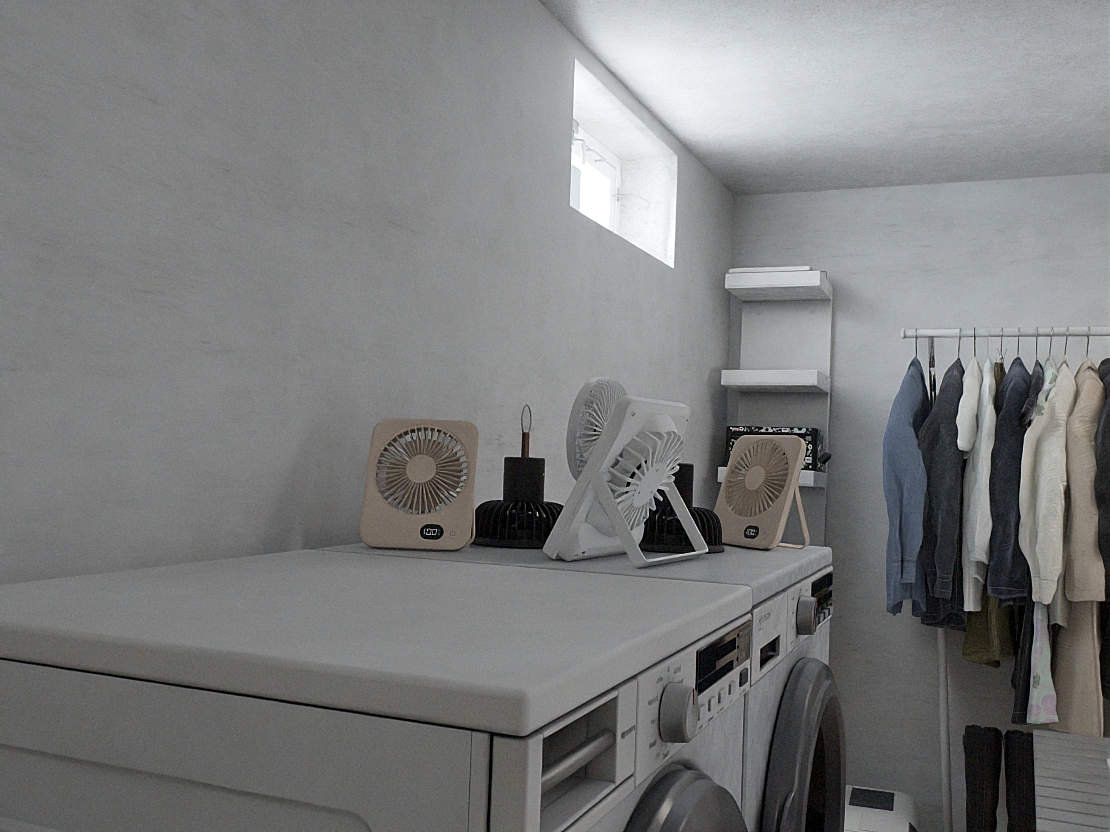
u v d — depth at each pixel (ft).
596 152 9.369
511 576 3.829
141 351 3.876
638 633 2.702
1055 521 8.896
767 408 11.697
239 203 4.353
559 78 7.401
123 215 3.784
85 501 3.653
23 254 3.403
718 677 3.335
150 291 3.911
